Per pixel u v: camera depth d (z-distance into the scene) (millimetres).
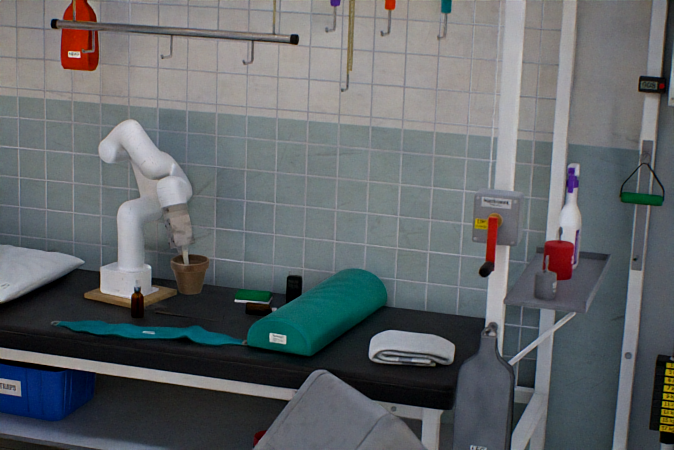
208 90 4915
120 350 4338
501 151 3638
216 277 5071
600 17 4460
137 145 4575
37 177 5194
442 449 4545
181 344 4326
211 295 4797
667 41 4306
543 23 4518
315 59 4774
